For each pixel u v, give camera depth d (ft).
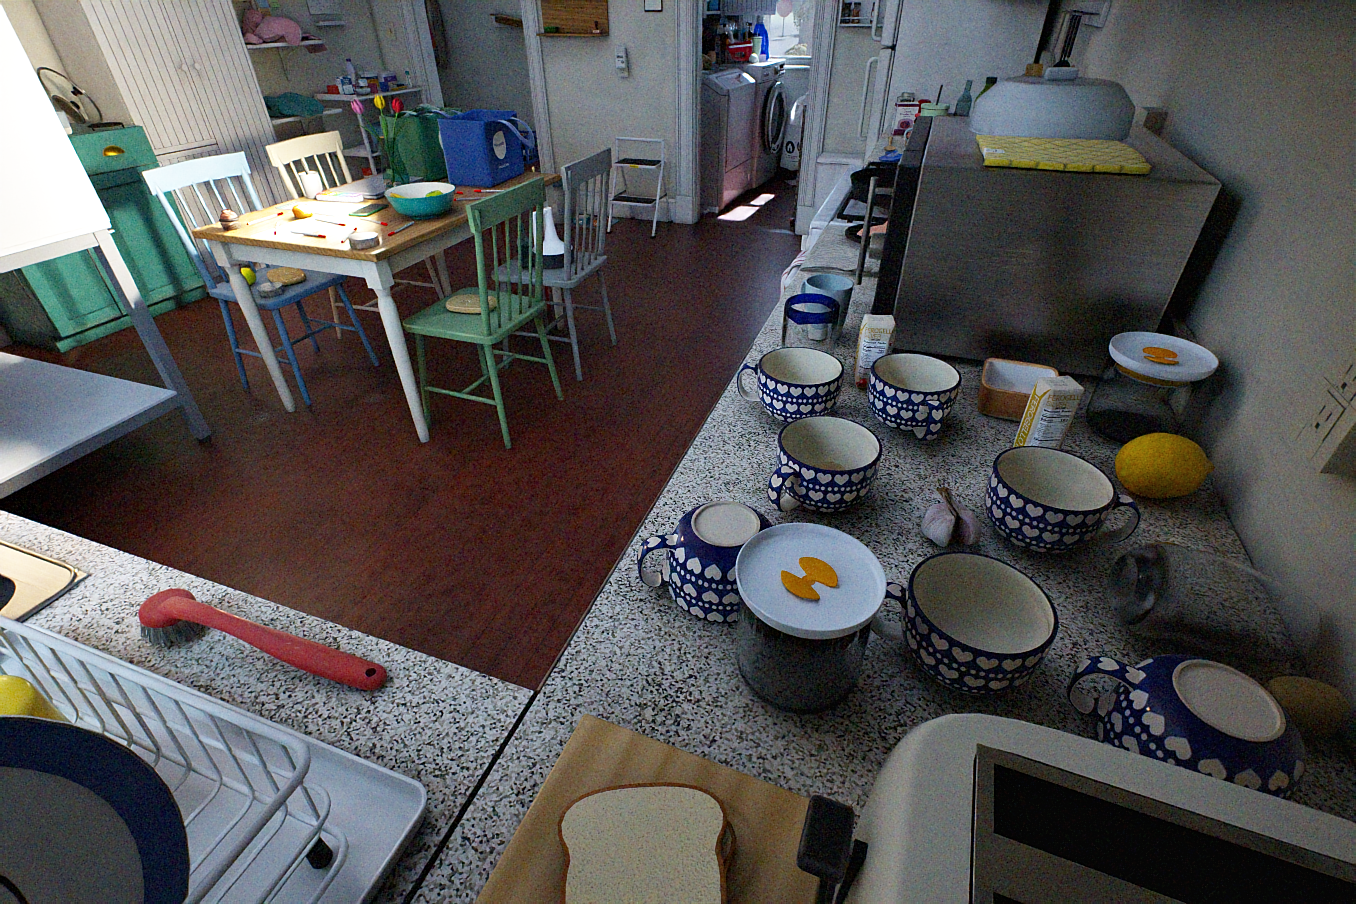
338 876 1.402
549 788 1.513
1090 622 1.968
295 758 1.620
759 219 16.353
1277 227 2.445
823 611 1.549
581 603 5.966
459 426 8.474
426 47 16.132
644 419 8.581
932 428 2.611
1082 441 2.770
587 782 1.524
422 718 1.721
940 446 2.747
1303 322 2.170
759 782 1.521
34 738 0.940
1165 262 2.795
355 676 1.776
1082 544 2.107
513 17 20.562
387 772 1.528
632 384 9.366
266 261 7.416
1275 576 2.048
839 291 3.388
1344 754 1.620
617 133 15.511
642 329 10.932
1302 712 1.589
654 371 9.690
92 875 1.044
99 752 1.016
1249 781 1.374
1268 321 2.378
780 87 17.875
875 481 2.551
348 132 15.997
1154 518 2.358
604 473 7.606
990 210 2.916
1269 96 2.709
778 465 2.359
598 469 7.672
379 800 1.535
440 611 5.901
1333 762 1.604
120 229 10.593
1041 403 2.496
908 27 9.790
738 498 2.471
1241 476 2.348
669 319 11.266
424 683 1.809
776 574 1.650
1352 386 1.711
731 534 1.948
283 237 7.102
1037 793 0.965
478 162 8.748
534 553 6.512
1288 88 2.570
